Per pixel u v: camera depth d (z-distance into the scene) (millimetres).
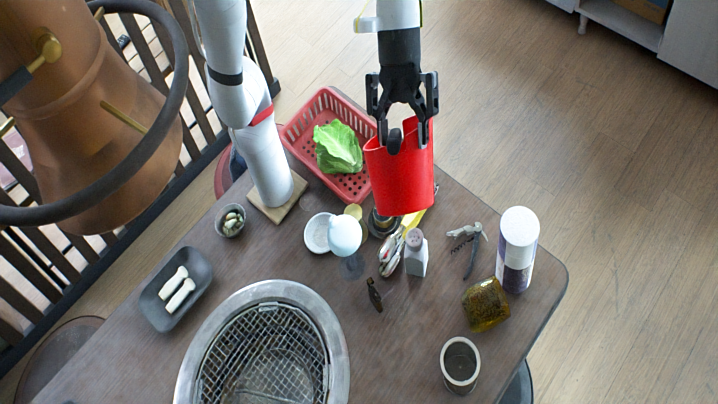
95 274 2212
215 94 1081
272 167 1252
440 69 2512
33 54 483
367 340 1154
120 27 3025
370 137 1422
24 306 2026
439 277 1199
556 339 1836
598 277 1919
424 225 1269
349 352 1147
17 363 2100
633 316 1835
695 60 2099
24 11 462
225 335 1247
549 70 2409
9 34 464
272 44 2769
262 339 1319
